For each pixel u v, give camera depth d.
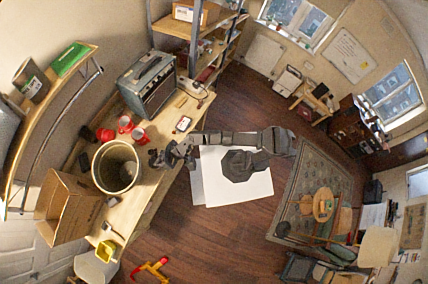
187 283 1.210
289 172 1.907
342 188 2.013
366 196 1.987
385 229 0.388
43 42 0.179
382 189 1.811
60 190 0.430
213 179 0.810
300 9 1.225
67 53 0.293
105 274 0.733
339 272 0.722
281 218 1.668
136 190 0.706
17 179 0.227
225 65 2.240
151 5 0.578
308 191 1.863
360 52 1.066
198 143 0.483
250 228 1.574
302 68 1.931
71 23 0.250
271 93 2.332
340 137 2.222
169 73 0.759
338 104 2.023
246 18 1.538
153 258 1.257
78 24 0.287
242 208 1.641
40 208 0.296
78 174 0.644
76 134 0.630
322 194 1.310
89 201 0.497
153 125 0.842
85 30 0.344
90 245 1.100
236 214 1.606
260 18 1.669
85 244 0.999
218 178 0.817
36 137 0.337
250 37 1.924
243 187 0.825
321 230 1.367
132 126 0.771
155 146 0.804
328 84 1.862
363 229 1.629
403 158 1.354
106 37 0.487
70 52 0.297
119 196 0.673
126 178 0.704
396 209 1.202
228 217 1.580
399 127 1.252
